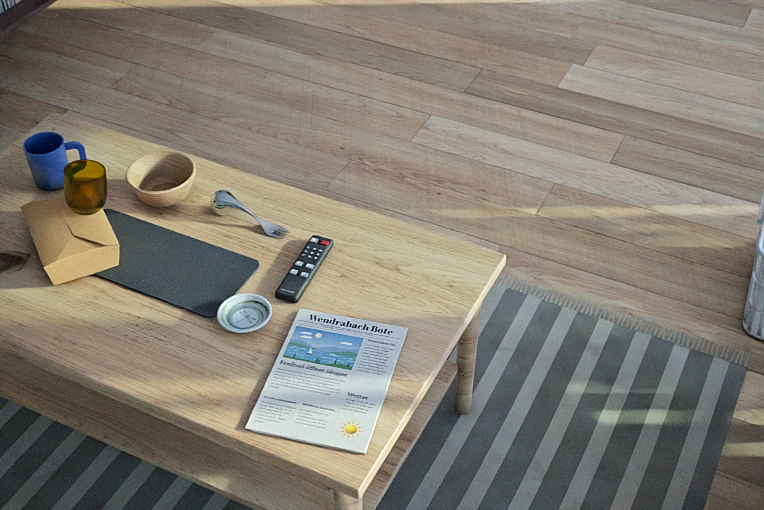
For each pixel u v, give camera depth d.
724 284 2.537
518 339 2.402
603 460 2.146
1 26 3.194
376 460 1.626
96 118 3.099
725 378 2.307
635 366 2.336
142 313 1.873
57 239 1.923
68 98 3.179
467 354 2.104
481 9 3.553
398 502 2.077
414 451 2.169
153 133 3.037
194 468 1.961
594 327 2.427
